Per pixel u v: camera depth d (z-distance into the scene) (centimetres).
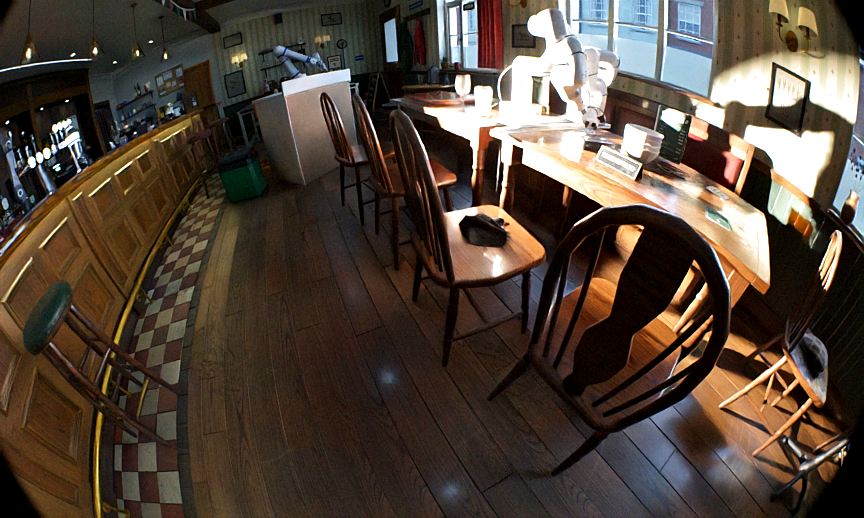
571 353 55.3
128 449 45.3
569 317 63.9
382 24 437.1
